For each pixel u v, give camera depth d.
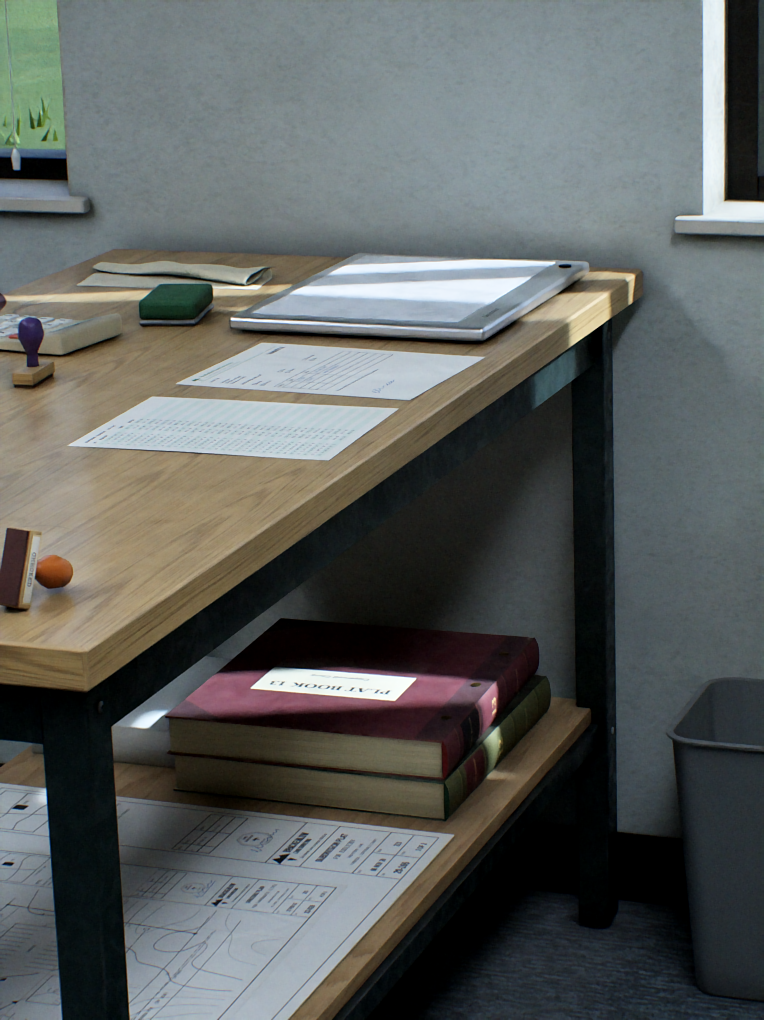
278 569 2.653
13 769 3.569
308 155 3.773
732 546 3.707
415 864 3.224
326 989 2.919
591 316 3.421
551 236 3.681
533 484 3.785
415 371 3.091
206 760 3.455
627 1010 3.572
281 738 3.408
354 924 3.069
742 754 3.467
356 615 3.934
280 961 2.981
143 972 2.966
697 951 3.594
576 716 3.691
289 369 3.119
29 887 3.194
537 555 3.811
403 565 3.887
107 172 3.888
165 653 2.428
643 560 3.758
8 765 3.583
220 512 2.563
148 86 3.830
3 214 3.964
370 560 3.903
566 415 3.741
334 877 3.195
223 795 3.456
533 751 3.571
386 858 3.244
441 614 3.887
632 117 3.599
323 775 3.401
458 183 3.708
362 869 3.215
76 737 2.276
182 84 3.811
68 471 2.723
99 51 3.842
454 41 3.657
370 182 3.752
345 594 3.932
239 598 2.570
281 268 3.706
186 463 2.738
